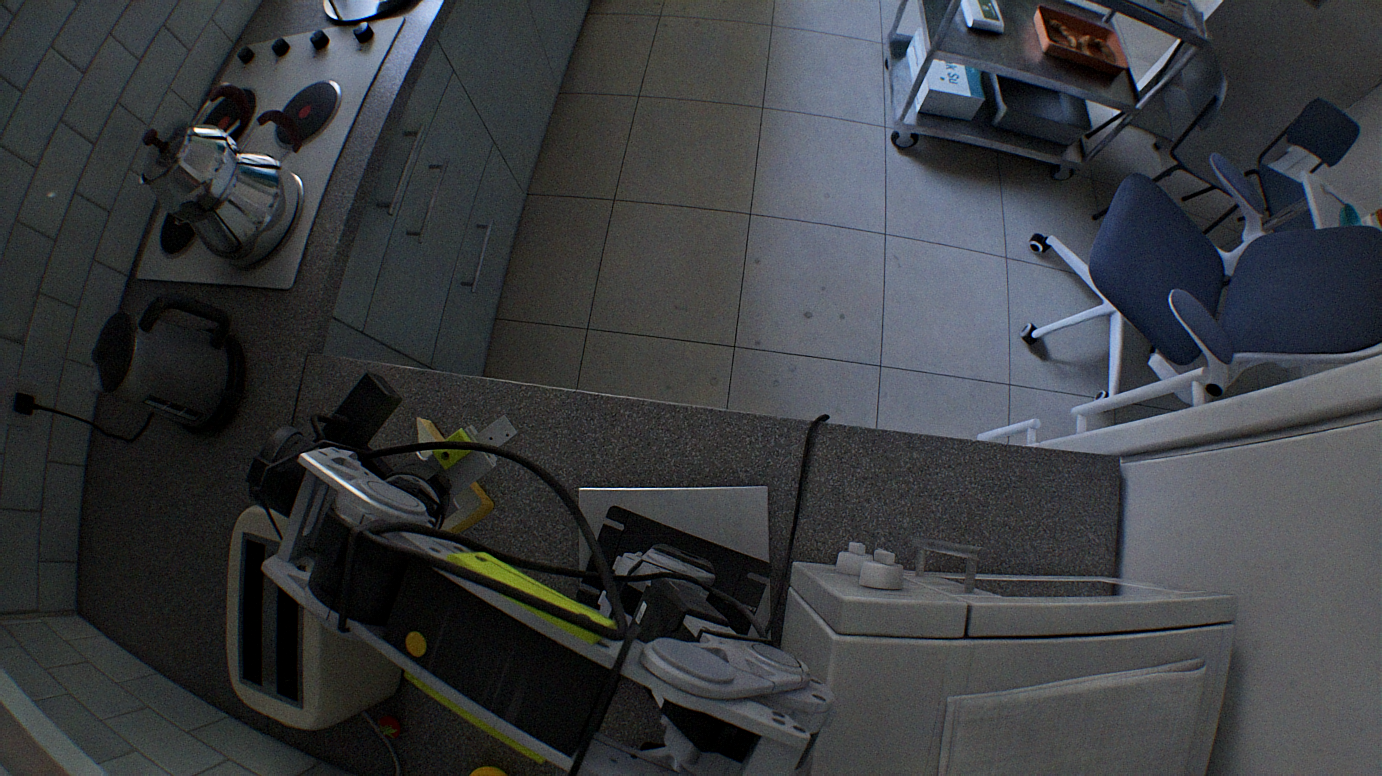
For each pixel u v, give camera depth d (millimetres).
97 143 594
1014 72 1308
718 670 232
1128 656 384
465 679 228
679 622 363
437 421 697
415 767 597
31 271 505
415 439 692
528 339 1664
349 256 790
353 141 794
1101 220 1775
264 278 736
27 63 377
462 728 613
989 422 1618
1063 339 1675
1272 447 426
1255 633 394
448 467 426
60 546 587
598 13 1948
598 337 1666
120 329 494
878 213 1758
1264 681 359
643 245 1728
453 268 1240
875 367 1651
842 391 1636
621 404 704
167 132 506
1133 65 1970
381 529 236
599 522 663
